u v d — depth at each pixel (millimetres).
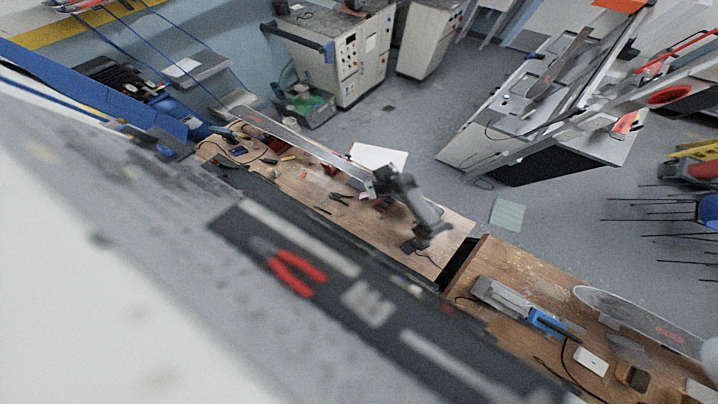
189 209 311
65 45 918
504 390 204
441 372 215
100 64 957
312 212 653
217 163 704
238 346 137
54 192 182
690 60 2040
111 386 93
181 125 1075
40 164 209
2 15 767
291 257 256
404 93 2382
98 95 745
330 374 158
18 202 161
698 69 516
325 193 890
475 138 1375
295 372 143
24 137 243
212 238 263
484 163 1581
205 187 424
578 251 1604
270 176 928
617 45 1063
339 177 924
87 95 713
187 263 189
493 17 2527
